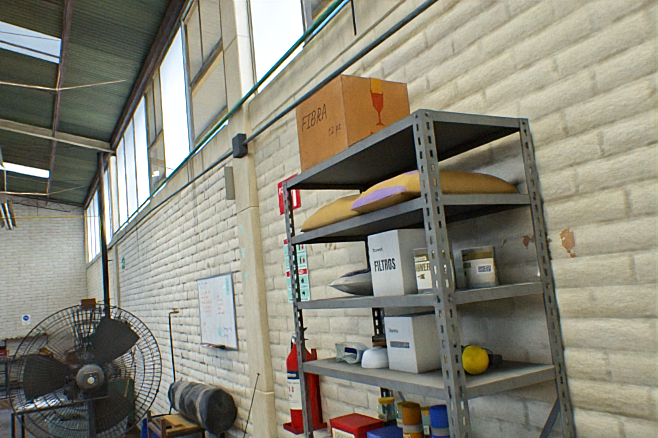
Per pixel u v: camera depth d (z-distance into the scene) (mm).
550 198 1591
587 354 1495
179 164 5161
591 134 1466
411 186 1459
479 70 1821
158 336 6740
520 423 1713
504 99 1731
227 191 3878
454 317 1373
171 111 5906
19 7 5944
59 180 12404
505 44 1719
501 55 1740
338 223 1828
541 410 1637
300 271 3076
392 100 2006
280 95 3253
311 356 2892
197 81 7225
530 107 1639
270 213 3454
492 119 1554
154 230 6754
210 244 4642
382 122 1966
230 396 3973
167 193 6030
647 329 1346
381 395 2292
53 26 6288
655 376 1331
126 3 5719
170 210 5944
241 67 3748
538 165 1621
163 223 6276
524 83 1658
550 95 1575
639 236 1356
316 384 2936
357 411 2580
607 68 1419
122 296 9412
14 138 10400
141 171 7814
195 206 5047
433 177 1411
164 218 6225
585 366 1501
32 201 15229
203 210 4814
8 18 6203
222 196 4313
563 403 1511
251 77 3773
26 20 6216
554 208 1574
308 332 3033
